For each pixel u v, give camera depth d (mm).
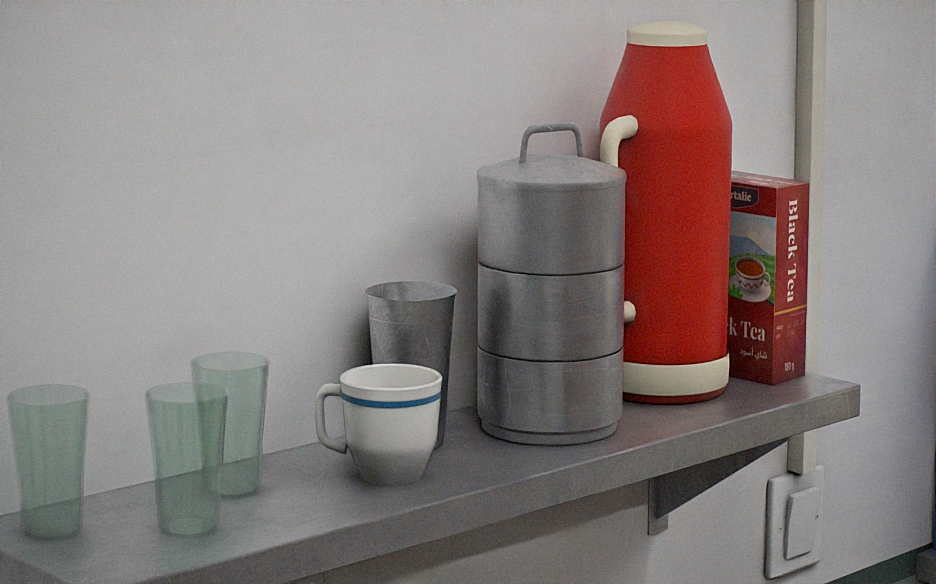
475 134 1879
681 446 1818
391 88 1808
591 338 1772
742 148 2126
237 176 1709
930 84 2334
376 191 1809
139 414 1668
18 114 1566
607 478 1759
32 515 1589
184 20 1658
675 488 2073
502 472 1708
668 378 1901
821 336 2246
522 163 1785
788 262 1974
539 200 1748
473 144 1879
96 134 1614
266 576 1526
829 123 2218
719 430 1850
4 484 1590
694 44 1893
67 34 1587
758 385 1979
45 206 1590
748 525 2196
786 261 1972
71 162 1602
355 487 1667
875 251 2295
